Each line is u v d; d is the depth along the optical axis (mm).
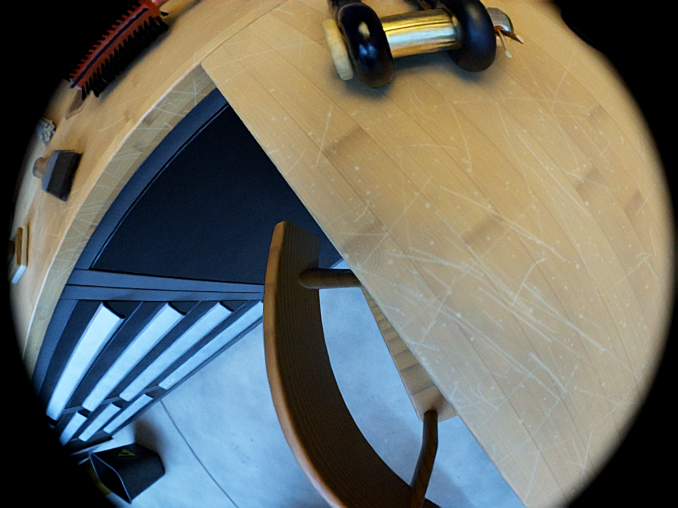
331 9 118
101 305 329
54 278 209
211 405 1173
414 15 93
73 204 187
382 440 995
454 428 940
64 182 185
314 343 338
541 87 109
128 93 185
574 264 100
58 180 185
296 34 145
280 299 267
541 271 104
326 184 129
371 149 126
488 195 112
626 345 88
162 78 172
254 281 677
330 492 215
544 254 104
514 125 112
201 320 646
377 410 1015
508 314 106
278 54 146
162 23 168
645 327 85
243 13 162
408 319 115
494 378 104
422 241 117
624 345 88
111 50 158
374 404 1020
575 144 103
